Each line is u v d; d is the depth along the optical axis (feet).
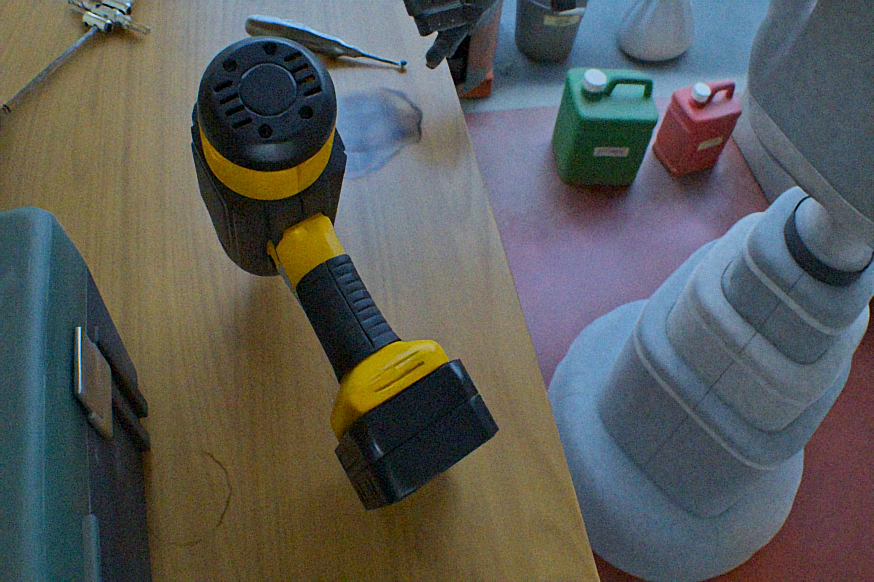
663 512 3.950
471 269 1.856
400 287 1.813
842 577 4.353
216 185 1.256
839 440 4.898
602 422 4.232
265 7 2.406
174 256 1.822
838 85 2.053
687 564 3.945
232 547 1.442
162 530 1.449
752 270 2.934
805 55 2.123
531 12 6.482
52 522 0.913
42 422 0.969
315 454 1.565
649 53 6.888
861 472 4.768
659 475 3.962
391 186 1.991
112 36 2.294
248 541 1.452
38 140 2.020
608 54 7.067
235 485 1.514
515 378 1.696
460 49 6.003
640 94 5.587
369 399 1.192
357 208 1.941
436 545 1.475
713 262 3.271
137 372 1.639
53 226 1.165
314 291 1.329
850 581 4.339
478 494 1.539
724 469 3.447
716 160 6.233
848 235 2.601
